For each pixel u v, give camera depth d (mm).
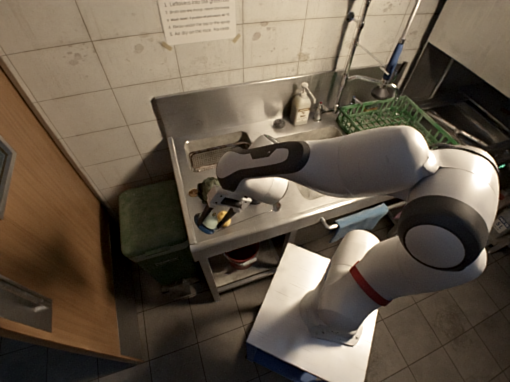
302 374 1339
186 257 1514
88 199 1419
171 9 949
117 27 931
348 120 1442
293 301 904
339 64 1427
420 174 356
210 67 1184
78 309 982
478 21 1139
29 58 893
